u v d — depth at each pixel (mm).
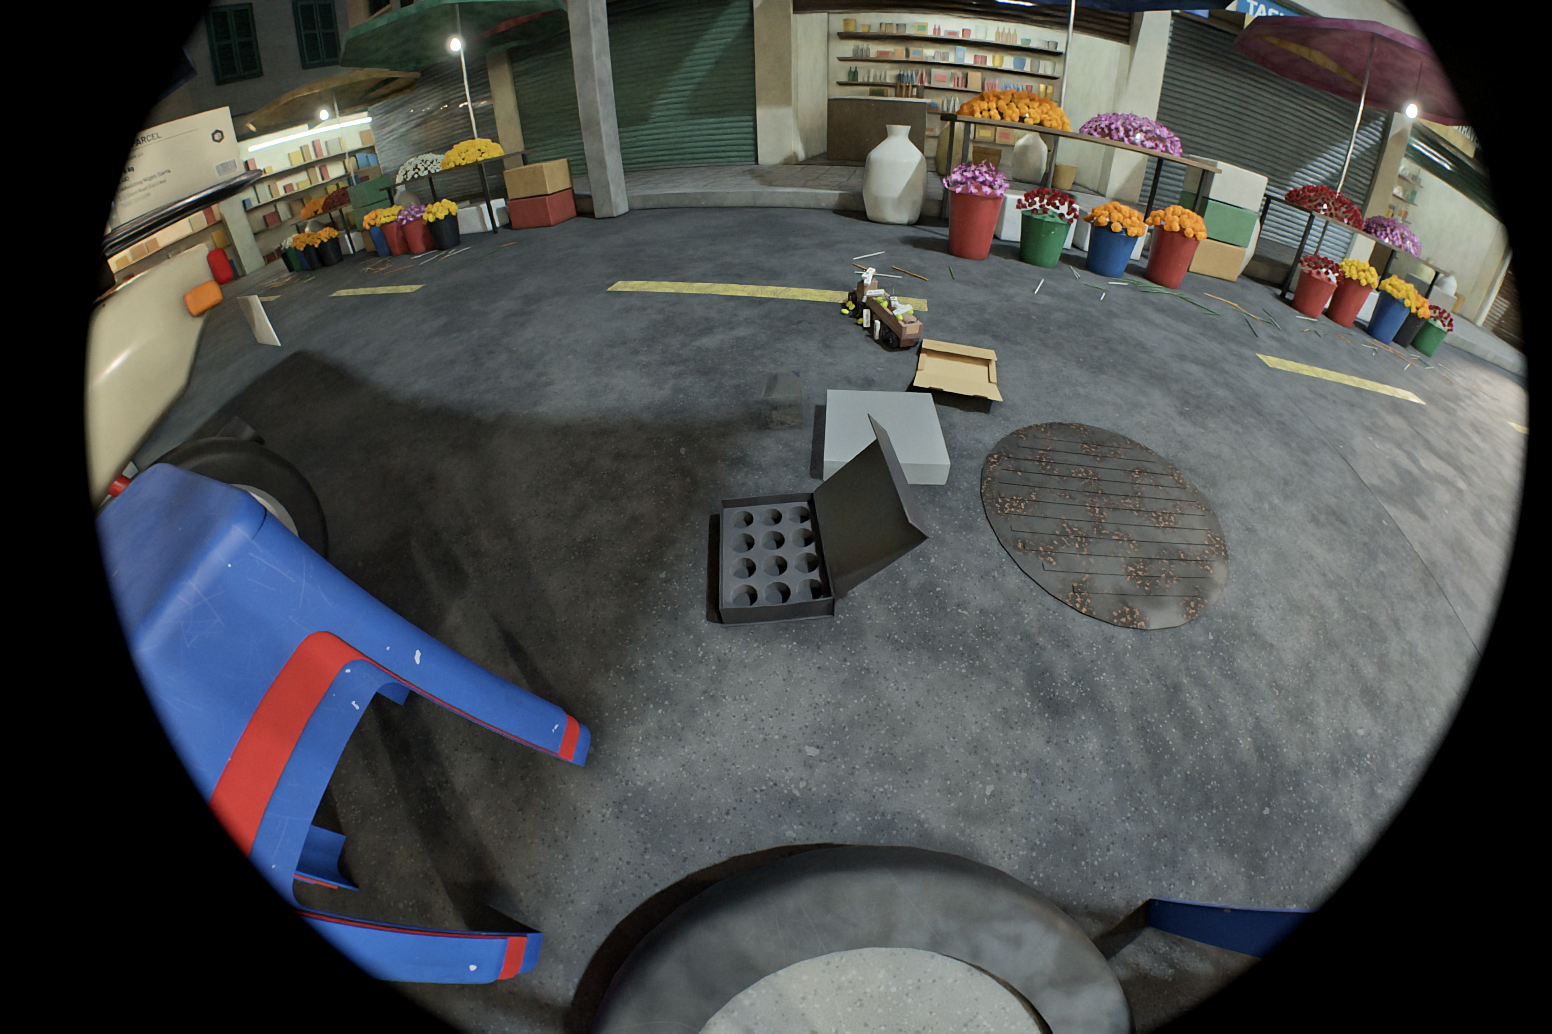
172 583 97
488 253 2683
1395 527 636
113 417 189
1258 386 1232
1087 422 1073
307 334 1764
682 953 221
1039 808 406
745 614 639
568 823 390
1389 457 857
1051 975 182
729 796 444
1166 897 267
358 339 1622
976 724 514
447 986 176
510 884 308
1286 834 266
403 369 1346
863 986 205
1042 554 745
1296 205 1970
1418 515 642
